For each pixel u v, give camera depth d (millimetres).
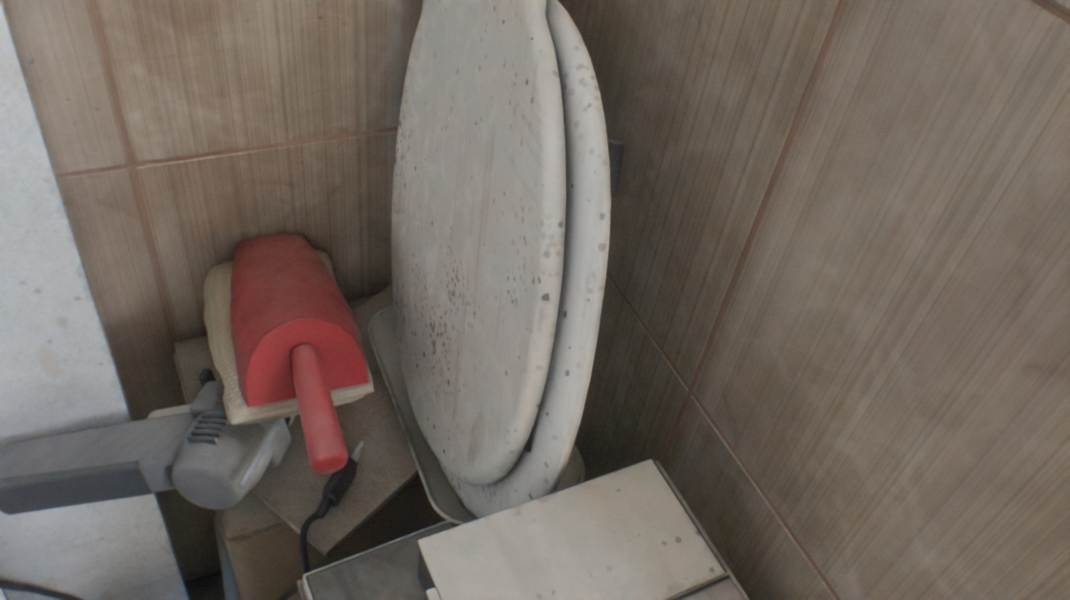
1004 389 360
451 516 702
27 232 609
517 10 506
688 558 498
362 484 720
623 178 615
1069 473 340
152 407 880
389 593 596
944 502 403
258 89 688
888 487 436
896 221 394
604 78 609
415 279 701
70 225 626
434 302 661
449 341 633
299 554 745
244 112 697
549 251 488
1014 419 358
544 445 536
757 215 487
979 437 377
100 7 594
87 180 679
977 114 344
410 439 739
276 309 618
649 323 625
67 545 805
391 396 766
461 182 598
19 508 654
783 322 485
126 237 730
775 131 456
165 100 661
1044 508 354
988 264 354
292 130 728
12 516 756
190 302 807
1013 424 359
